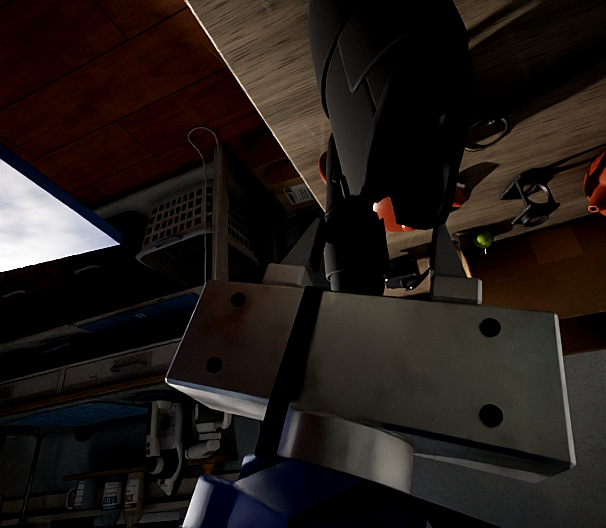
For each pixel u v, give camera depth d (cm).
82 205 31.8
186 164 153.8
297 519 8.2
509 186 39.3
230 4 21.4
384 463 11.4
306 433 11.8
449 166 15.5
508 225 46.8
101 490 159.9
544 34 25.0
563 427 10.6
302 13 22.2
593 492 102.8
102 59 112.3
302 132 30.3
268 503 8.5
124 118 131.2
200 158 151.7
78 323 137.6
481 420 11.2
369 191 14.9
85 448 173.2
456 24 13.8
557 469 10.6
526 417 11.0
